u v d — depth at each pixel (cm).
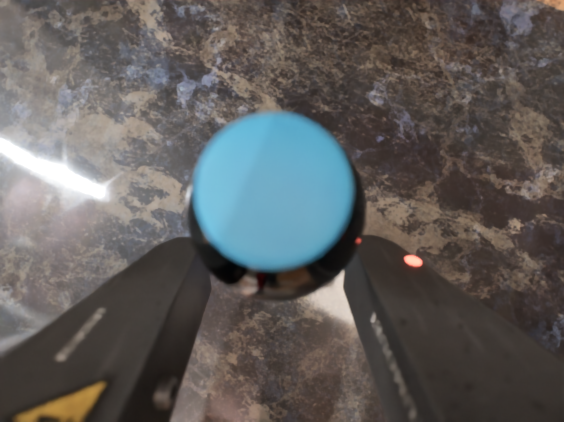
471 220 20.5
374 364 7.4
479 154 21.1
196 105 21.6
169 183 20.8
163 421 6.2
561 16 22.5
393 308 6.6
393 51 22.1
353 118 21.5
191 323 8.2
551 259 20.2
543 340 19.5
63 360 5.4
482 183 20.9
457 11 22.6
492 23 22.4
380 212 20.6
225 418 18.9
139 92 21.7
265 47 22.2
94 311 6.6
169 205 20.6
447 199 20.7
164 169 21.0
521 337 5.9
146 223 20.5
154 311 6.5
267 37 22.3
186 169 21.0
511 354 5.5
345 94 21.7
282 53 22.1
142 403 5.2
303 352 19.4
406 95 21.7
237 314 19.7
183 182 20.8
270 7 22.6
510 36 22.3
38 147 21.1
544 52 22.2
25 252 20.2
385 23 22.4
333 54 22.1
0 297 19.8
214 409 19.0
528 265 20.1
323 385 19.2
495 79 21.9
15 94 21.7
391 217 20.6
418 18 22.5
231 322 19.6
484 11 22.6
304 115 21.5
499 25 22.4
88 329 6.1
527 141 21.3
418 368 5.2
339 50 22.1
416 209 20.6
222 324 19.6
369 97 21.7
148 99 21.6
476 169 21.0
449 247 20.3
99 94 21.7
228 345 19.5
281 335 19.5
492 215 20.6
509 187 20.8
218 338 19.5
